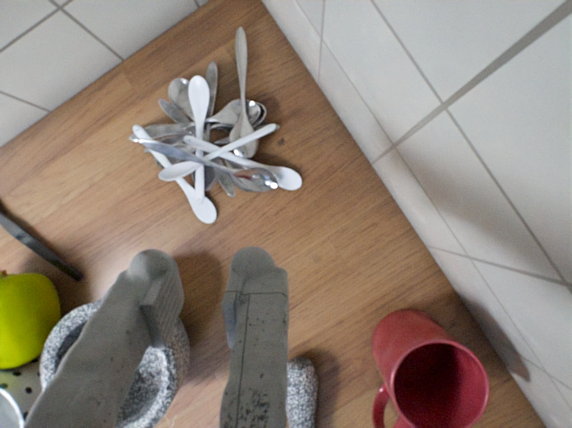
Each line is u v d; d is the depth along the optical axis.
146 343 0.182
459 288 0.368
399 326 0.347
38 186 0.425
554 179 0.139
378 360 0.351
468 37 0.136
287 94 0.405
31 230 0.425
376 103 0.268
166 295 0.191
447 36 0.147
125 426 0.322
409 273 0.393
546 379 0.289
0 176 0.429
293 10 0.319
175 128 0.392
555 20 0.100
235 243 0.407
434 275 0.391
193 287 0.410
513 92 0.131
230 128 0.403
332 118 0.401
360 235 0.397
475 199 0.212
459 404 0.320
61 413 0.129
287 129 0.404
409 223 0.393
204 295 0.409
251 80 0.408
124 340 0.161
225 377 0.406
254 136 0.368
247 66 0.408
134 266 0.194
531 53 0.114
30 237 0.414
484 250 0.247
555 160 0.133
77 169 0.422
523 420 0.383
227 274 0.407
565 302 0.188
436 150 0.221
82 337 0.160
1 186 0.428
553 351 0.242
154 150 0.357
